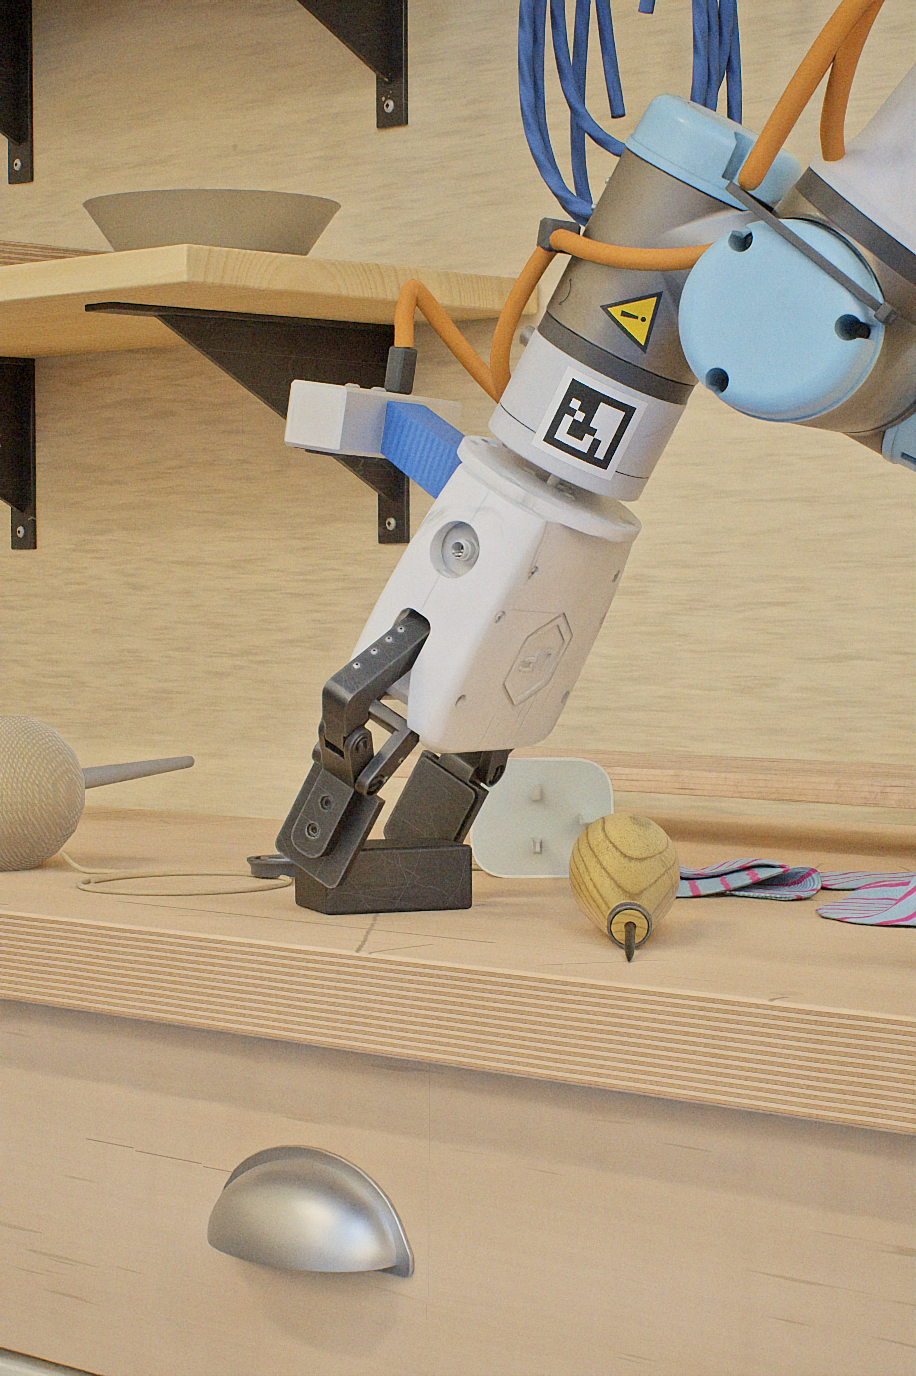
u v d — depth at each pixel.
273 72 1.903
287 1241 1.073
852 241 0.955
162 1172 1.159
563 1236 1.016
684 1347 0.981
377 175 1.841
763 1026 0.920
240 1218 1.091
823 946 1.053
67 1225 1.200
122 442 2.014
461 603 1.106
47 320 1.778
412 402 1.178
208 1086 1.139
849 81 0.944
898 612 1.583
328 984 1.053
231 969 1.088
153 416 1.992
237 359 1.741
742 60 1.645
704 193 1.080
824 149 0.966
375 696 1.109
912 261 0.958
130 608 2.013
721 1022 0.932
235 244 1.645
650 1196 0.989
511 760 1.301
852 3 0.919
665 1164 0.984
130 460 2.009
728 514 1.660
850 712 1.606
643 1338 0.993
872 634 1.595
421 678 1.114
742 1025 0.926
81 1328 1.196
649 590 1.701
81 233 2.038
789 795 1.401
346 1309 1.090
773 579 1.640
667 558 1.691
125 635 2.018
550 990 0.981
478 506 1.107
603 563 1.150
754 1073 0.923
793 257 0.948
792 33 1.621
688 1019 0.941
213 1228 1.106
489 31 1.774
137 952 1.124
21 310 1.712
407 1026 1.027
